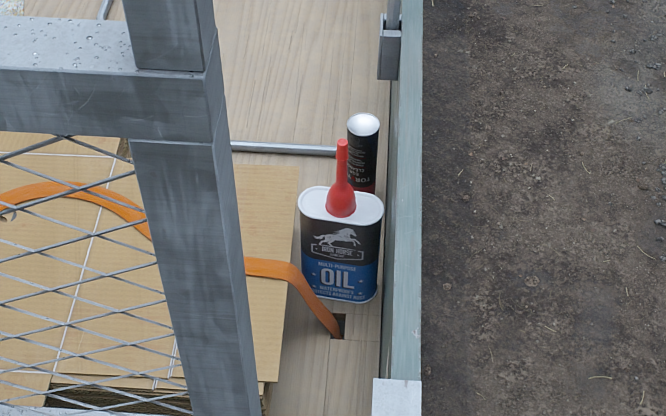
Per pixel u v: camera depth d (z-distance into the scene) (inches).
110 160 46.37
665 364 67.91
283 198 44.73
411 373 29.52
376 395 28.63
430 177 80.41
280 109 55.19
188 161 16.19
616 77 89.46
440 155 82.23
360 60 58.28
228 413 23.75
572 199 78.71
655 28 94.62
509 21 95.22
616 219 77.25
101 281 41.32
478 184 79.81
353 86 56.62
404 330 30.62
